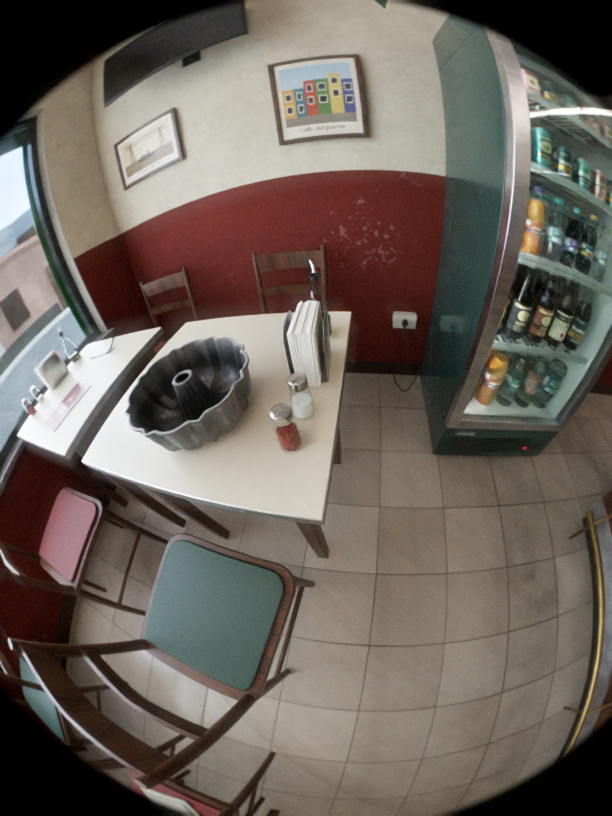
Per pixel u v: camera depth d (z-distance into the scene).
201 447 0.433
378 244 1.019
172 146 0.618
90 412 0.551
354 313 1.334
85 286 0.876
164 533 1.035
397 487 1.113
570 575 0.634
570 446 1.075
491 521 0.927
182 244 1.083
